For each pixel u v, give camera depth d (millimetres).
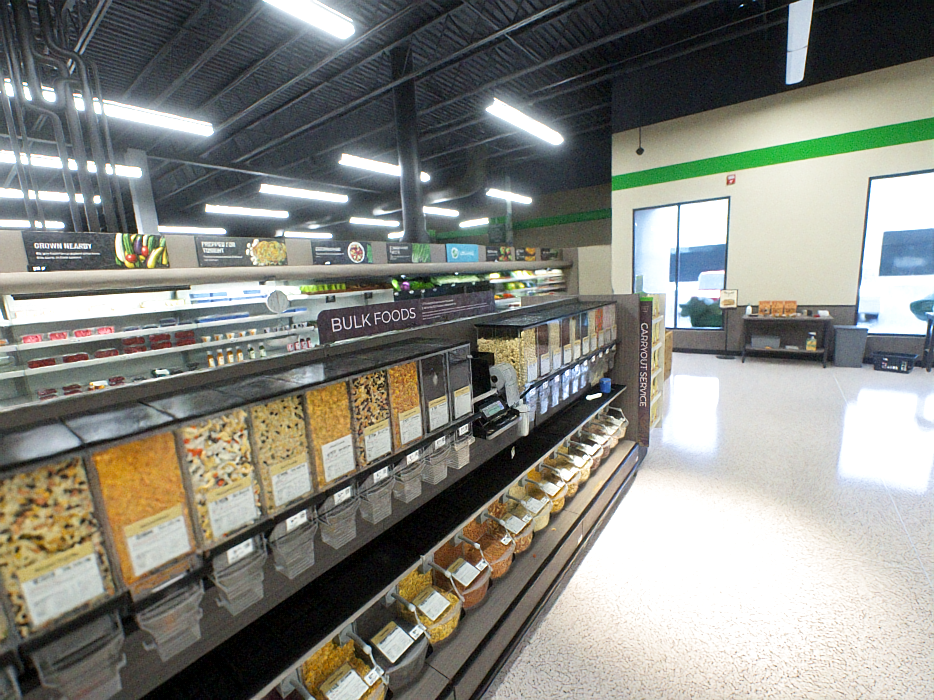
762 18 6472
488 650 1628
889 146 5889
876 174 6025
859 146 6078
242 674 994
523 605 1852
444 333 2092
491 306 2449
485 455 2064
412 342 1731
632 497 3139
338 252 5122
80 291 3119
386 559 1415
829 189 6372
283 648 1081
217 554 915
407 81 7375
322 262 4744
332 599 1227
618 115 8019
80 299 3535
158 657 967
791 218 6719
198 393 1080
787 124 6532
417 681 1459
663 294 3528
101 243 3307
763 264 7059
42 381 3374
